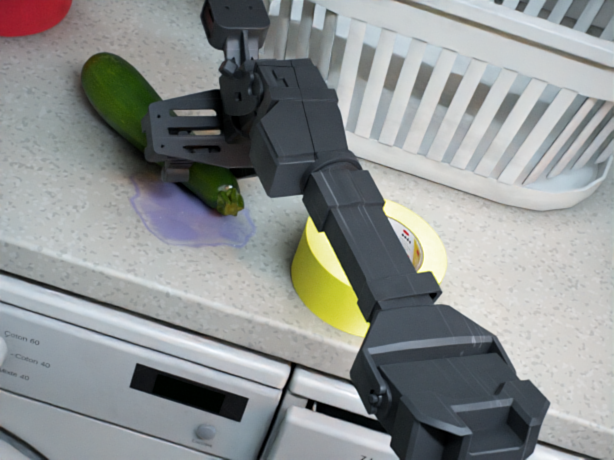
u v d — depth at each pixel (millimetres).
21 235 1406
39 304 1438
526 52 1465
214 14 1377
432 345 1128
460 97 1517
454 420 1052
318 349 1423
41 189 1452
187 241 1455
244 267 1451
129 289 1414
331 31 1501
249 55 1376
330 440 1455
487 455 1064
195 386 1467
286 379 1452
